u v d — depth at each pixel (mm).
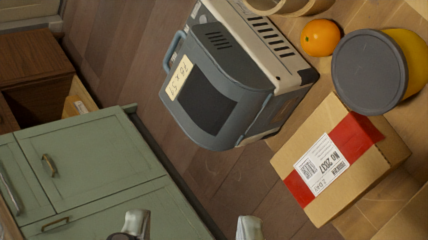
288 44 718
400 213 540
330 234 1891
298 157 692
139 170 2327
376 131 618
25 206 1979
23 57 2715
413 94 610
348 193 644
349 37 561
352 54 565
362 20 639
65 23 3002
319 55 656
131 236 262
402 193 651
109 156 2314
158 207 2233
